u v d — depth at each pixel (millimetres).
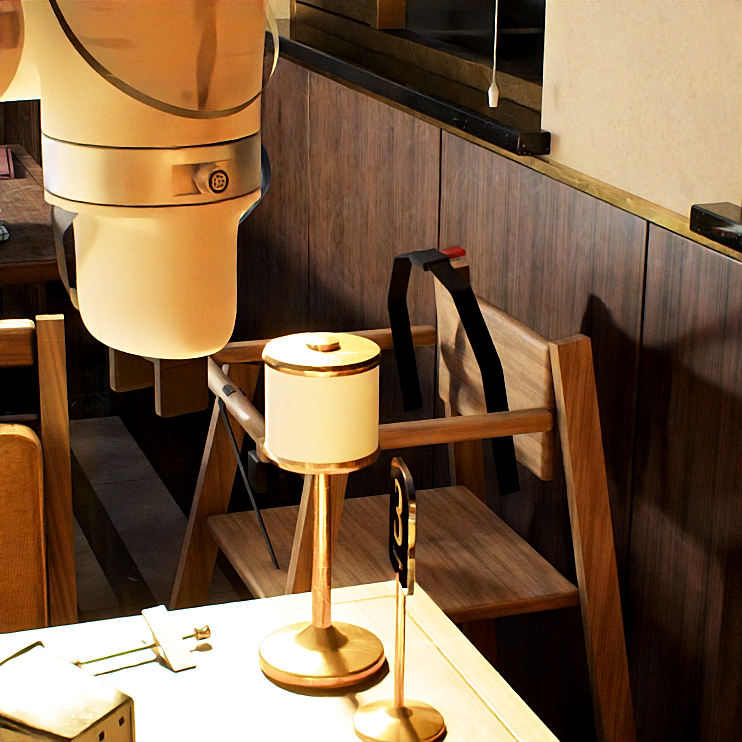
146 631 1349
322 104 3128
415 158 2718
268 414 1233
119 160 594
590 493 1969
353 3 3142
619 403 2141
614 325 2135
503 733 1206
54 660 1109
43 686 1080
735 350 1875
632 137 2078
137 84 585
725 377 1899
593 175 2183
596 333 2183
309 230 3268
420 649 1325
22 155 3183
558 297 2277
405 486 1137
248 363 2178
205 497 2225
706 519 1966
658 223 2002
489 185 2456
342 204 3073
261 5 606
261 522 2052
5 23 545
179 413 643
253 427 1893
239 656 1311
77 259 642
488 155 2450
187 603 2275
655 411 2056
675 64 1967
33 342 1706
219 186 597
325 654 1280
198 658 1308
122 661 1302
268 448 1241
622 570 2175
